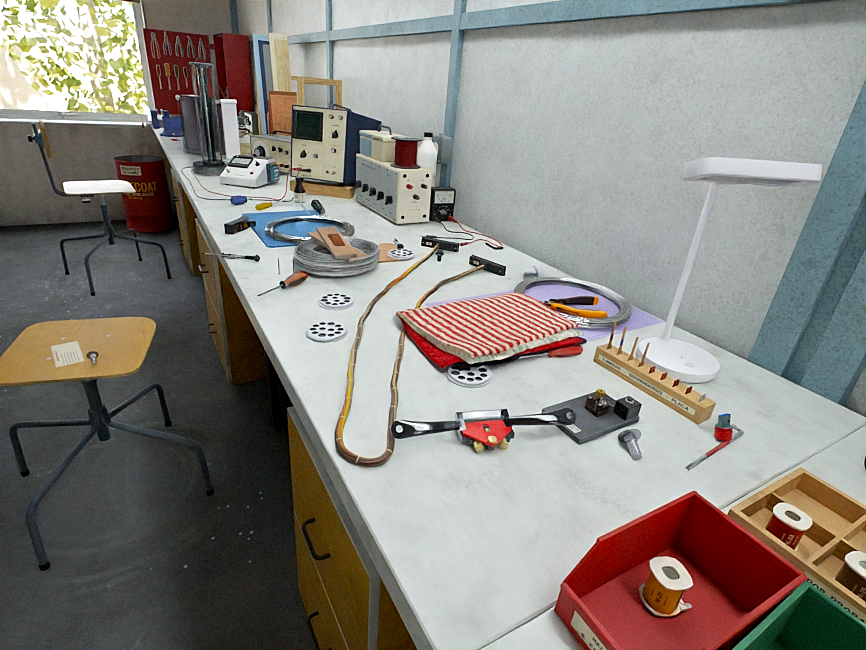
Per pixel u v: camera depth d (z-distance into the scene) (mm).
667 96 987
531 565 474
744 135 875
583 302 1068
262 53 2878
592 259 1223
